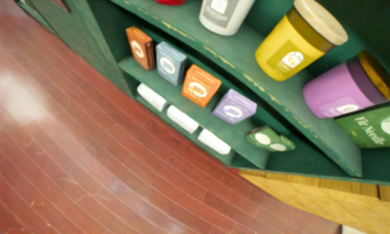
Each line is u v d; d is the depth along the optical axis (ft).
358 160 0.548
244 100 1.025
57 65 2.277
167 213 1.940
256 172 1.884
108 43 1.044
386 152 0.479
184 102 1.344
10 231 1.272
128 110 2.374
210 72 1.271
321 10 0.350
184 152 2.373
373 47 0.423
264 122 1.375
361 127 0.509
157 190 2.036
